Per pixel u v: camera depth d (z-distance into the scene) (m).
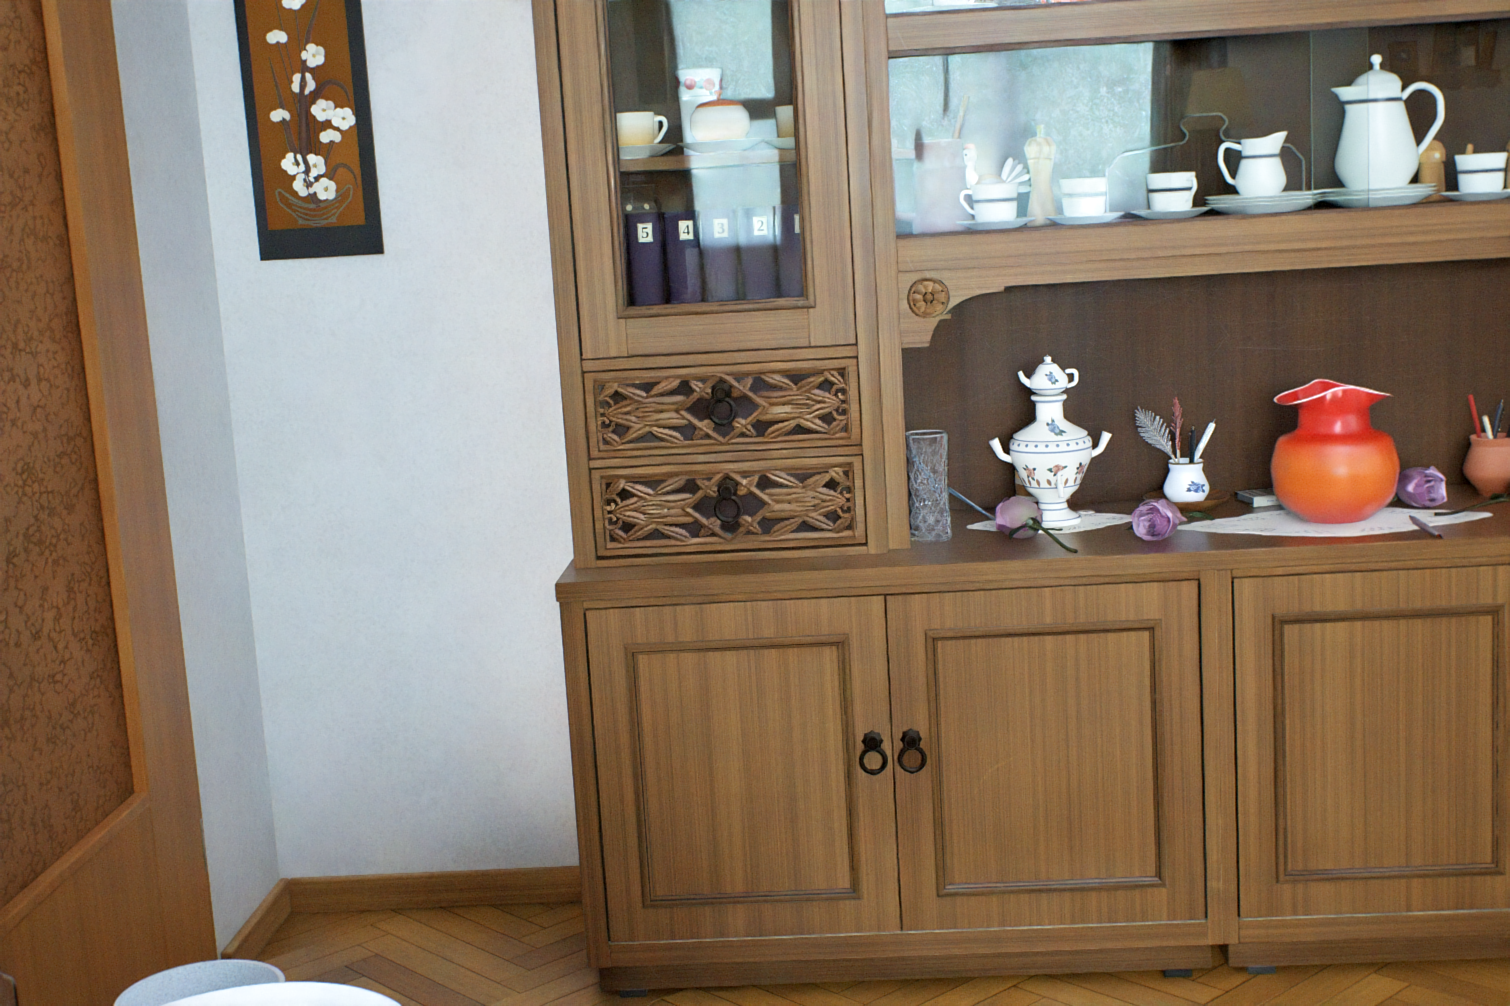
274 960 3.084
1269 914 2.765
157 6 2.914
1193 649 2.704
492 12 3.029
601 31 2.679
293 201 3.066
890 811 2.764
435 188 3.080
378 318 3.119
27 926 2.247
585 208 2.728
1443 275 3.017
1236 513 2.938
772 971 2.842
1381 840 2.739
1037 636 2.710
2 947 2.180
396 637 3.209
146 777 2.631
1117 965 2.816
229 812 3.051
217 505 3.068
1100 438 3.085
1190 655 2.706
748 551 2.807
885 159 2.726
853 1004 2.789
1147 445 3.083
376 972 3.011
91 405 2.547
